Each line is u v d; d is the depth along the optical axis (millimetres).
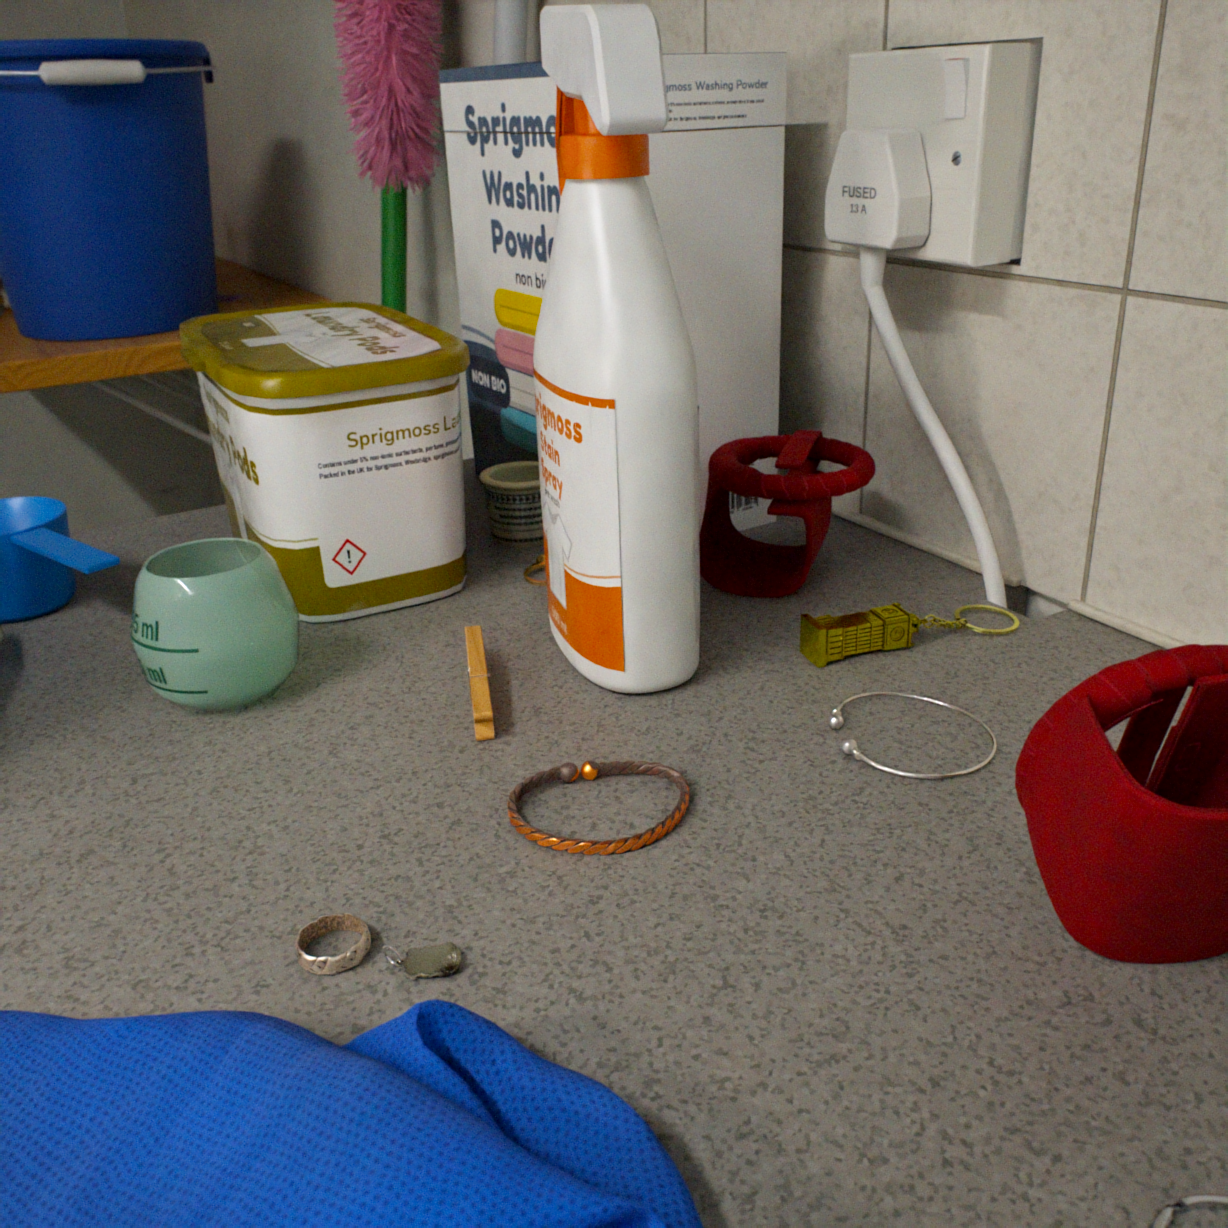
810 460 600
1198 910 301
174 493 2357
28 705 480
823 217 619
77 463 2245
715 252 574
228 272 1652
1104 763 292
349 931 342
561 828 387
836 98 591
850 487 540
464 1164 223
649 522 438
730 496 630
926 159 512
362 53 890
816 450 591
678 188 551
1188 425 465
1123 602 512
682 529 445
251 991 320
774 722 448
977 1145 266
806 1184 258
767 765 419
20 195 1122
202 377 585
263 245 1608
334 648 521
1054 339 511
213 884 365
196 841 387
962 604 543
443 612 554
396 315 617
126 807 407
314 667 504
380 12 886
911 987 314
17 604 553
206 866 374
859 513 650
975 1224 248
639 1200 240
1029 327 521
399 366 503
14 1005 318
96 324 1181
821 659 487
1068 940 329
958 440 573
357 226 1265
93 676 503
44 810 407
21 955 337
